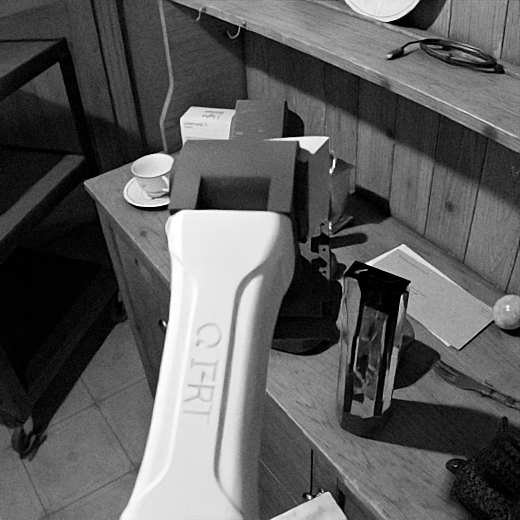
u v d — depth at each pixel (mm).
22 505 1615
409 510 668
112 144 2500
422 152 963
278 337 502
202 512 242
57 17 2056
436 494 680
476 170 877
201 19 1192
